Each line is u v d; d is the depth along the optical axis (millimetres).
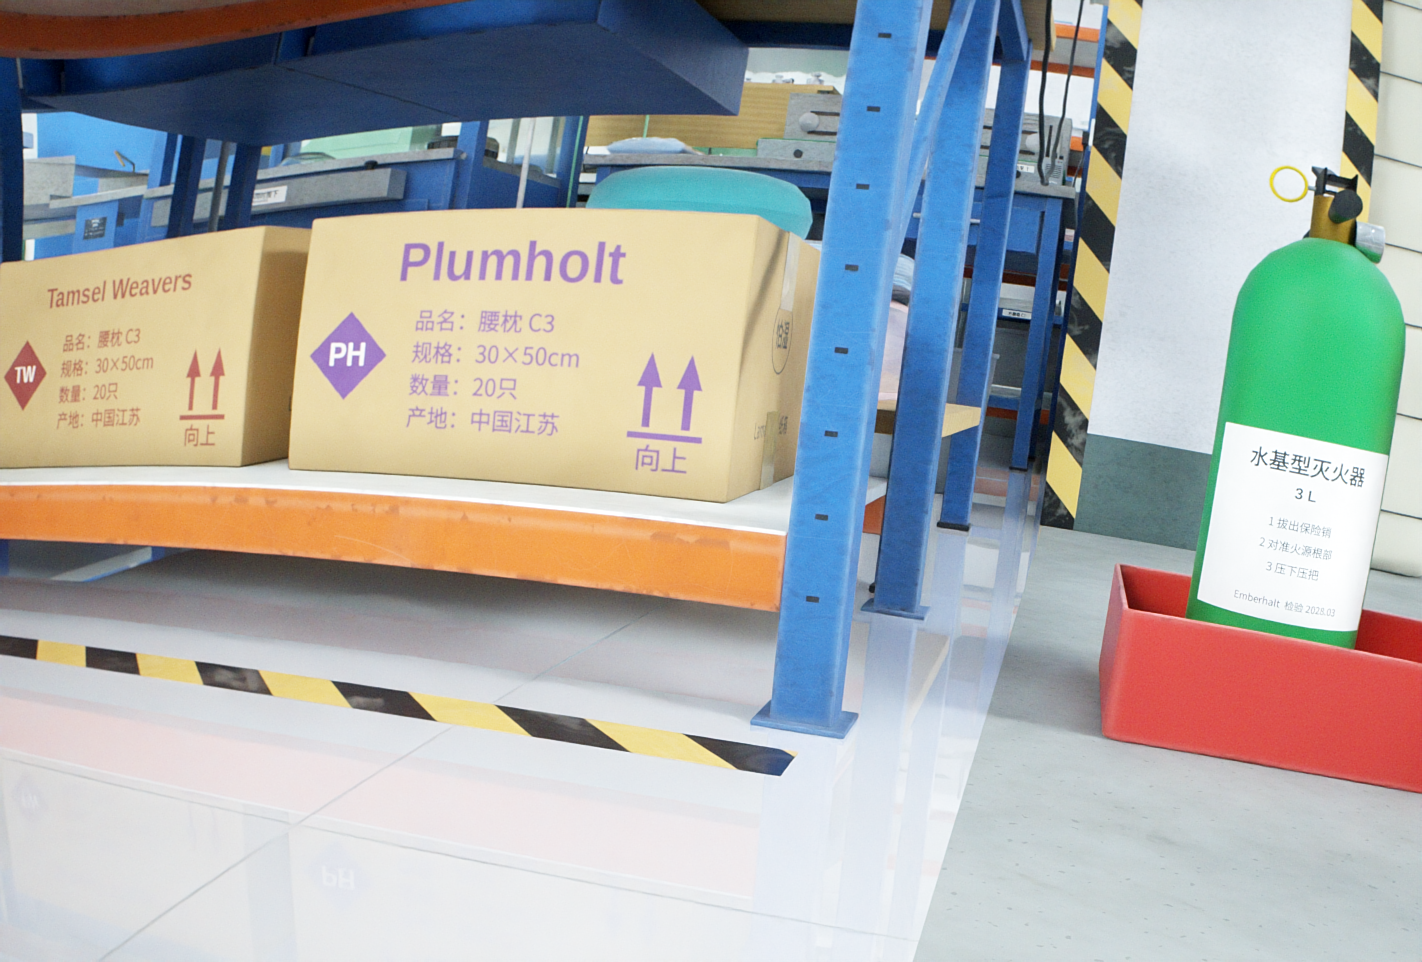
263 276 823
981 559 1571
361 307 813
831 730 782
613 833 595
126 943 421
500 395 830
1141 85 1760
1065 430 1965
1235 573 870
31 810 513
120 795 549
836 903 554
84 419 869
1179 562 1832
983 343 1725
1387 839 739
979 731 837
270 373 876
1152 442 1959
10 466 892
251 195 1774
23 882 445
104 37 1036
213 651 806
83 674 725
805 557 754
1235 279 1852
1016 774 760
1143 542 2006
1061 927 561
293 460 856
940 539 1698
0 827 489
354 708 721
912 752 774
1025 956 529
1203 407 1929
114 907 444
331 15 1015
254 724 673
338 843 539
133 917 440
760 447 922
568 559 774
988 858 627
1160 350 1907
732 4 1500
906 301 1593
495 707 755
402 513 776
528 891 523
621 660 895
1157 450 1958
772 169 2935
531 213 784
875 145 666
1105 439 1963
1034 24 1482
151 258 815
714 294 796
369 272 804
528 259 796
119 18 1028
